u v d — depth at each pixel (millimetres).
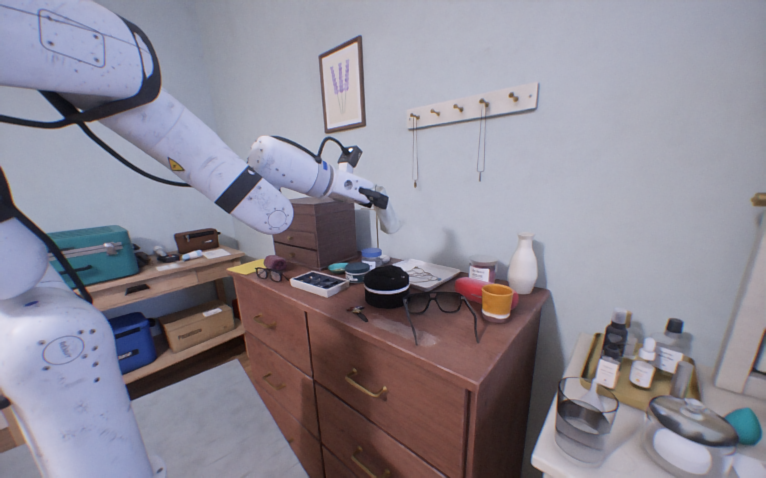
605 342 604
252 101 1627
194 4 1826
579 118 681
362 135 1141
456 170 913
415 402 588
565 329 804
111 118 340
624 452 443
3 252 282
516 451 863
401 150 1034
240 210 431
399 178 1068
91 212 1622
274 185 524
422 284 860
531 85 717
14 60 232
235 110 1781
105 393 358
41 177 1468
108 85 279
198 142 396
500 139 807
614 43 614
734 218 558
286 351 950
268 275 1014
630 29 594
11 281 288
